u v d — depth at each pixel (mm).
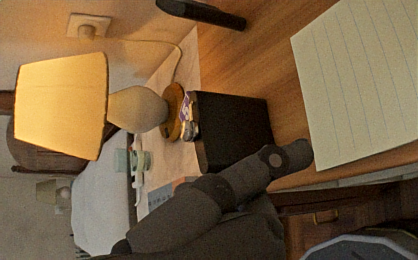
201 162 333
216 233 126
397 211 827
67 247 2728
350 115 278
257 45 418
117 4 559
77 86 521
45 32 606
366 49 262
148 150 845
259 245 127
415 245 571
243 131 364
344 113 284
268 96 394
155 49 744
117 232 944
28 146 1338
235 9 468
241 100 378
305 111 338
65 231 2759
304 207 654
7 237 2461
